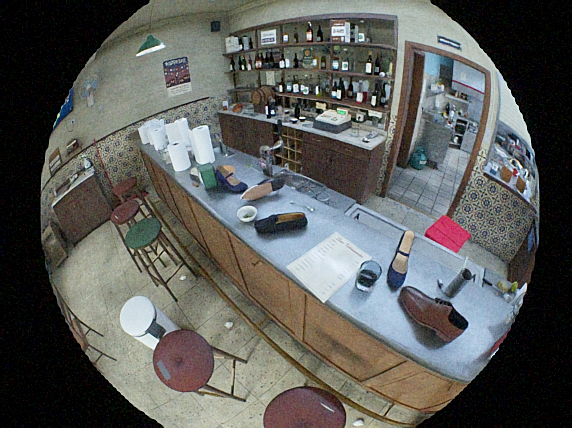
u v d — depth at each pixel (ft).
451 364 1.453
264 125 10.466
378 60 6.470
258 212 3.605
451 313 1.782
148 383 3.578
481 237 6.700
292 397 2.203
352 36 6.495
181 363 2.496
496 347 1.116
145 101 9.028
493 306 1.825
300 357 4.636
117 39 5.347
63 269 6.034
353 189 8.694
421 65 7.976
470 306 1.963
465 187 6.505
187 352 2.646
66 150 6.244
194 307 5.724
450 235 4.795
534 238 3.375
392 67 6.246
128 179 7.098
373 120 8.060
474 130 13.673
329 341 3.308
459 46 3.882
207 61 10.510
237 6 8.258
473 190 6.313
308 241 3.067
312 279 2.558
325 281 2.526
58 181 6.312
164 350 2.616
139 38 6.600
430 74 9.933
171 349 2.645
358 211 4.601
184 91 10.487
